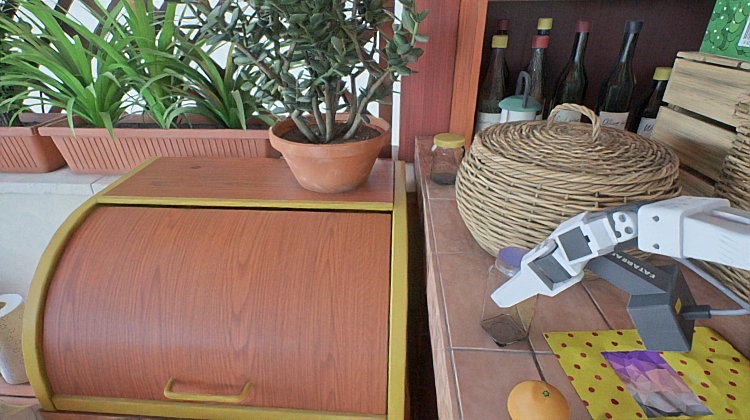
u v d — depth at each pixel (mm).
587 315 508
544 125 621
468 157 625
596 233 323
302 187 874
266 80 743
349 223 768
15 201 1199
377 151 829
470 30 888
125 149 1131
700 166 683
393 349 656
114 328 701
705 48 708
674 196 510
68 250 751
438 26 1065
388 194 837
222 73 1216
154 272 720
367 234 746
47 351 712
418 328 1228
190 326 691
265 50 731
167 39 1038
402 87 1144
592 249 328
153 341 695
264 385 691
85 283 720
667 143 765
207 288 703
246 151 1106
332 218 782
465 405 397
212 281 708
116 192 861
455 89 1090
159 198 831
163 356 695
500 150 558
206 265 720
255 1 664
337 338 672
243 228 768
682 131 726
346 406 695
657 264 605
